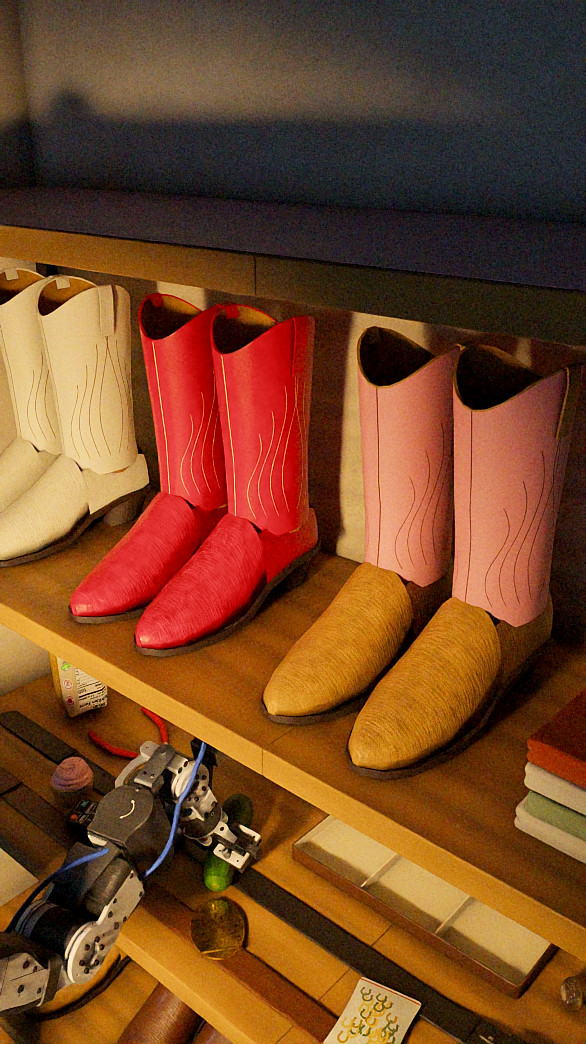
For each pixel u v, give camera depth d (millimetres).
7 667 1625
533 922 680
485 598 853
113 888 963
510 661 869
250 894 1188
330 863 1235
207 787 1105
